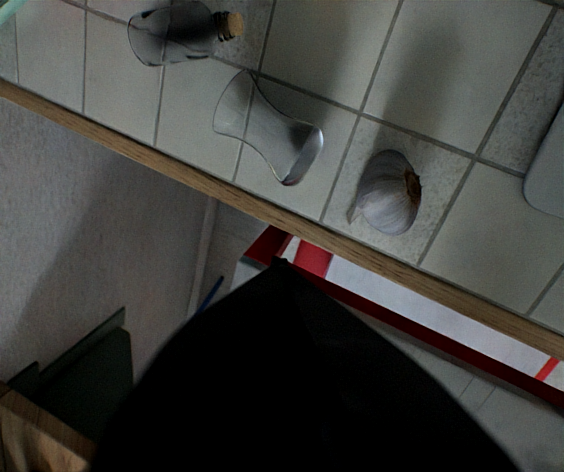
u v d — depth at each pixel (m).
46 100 0.347
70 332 0.748
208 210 1.282
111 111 0.325
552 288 0.249
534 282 0.251
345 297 0.317
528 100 0.217
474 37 0.216
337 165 0.271
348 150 0.265
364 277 0.912
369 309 0.312
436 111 0.236
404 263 0.281
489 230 0.250
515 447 0.280
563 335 0.258
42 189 0.544
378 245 0.281
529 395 0.272
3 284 0.537
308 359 0.053
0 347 0.576
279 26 0.251
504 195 0.239
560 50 0.205
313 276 0.333
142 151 0.327
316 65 0.252
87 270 0.728
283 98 0.267
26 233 0.544
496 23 0.210
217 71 0.278
